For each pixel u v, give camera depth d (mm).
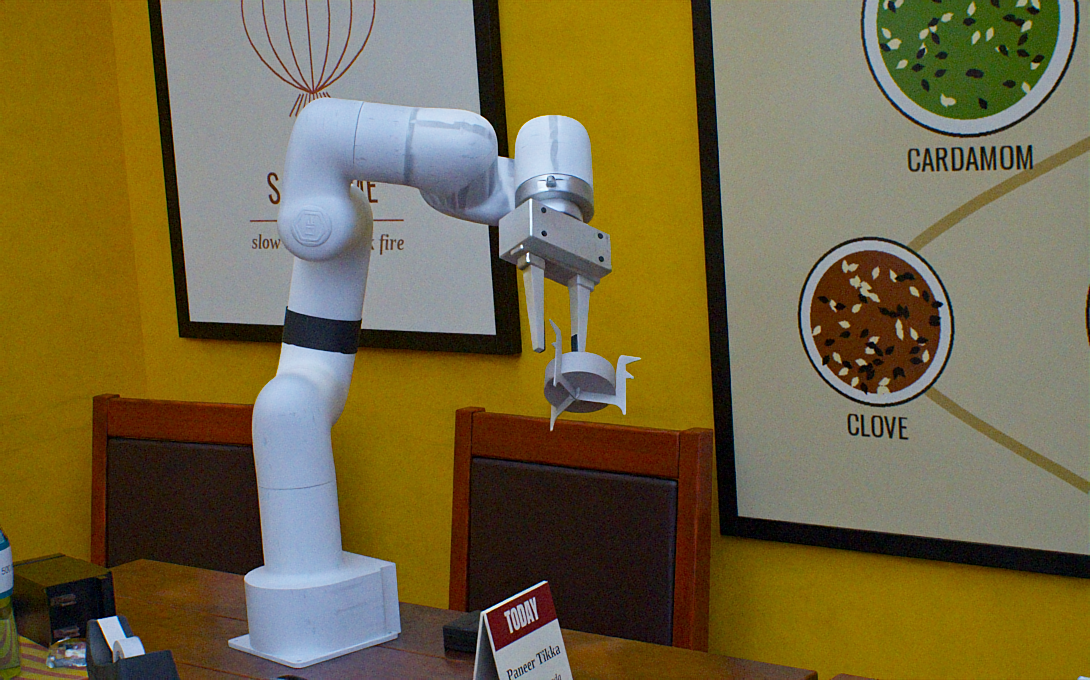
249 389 2976
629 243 2472
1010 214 2111
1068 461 2112
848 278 2252
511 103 2560
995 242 2128
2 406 2911
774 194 2299
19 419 2936
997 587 2214
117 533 2894
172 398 3097
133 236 3097
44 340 2968
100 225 3045
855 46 2200
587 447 2436
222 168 2907
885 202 2206
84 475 3038
